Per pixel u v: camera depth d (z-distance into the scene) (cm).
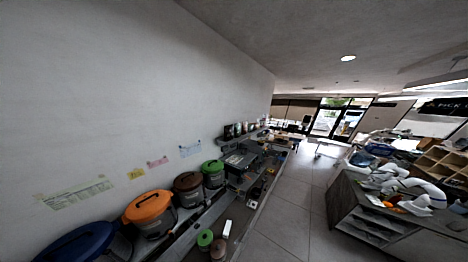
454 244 98.5
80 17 38.8
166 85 66.8
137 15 49.0
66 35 37.8
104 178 57.5
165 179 87.1
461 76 82.7
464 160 165.6
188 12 63.9
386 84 249.5
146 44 54.2
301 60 129.2
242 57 114.2
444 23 65.7
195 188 84.8
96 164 53.6
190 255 78.5
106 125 52.1
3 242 40.7
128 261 61.4
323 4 56.1
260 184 148.9
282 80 245.8
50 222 48.0
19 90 34.7
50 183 44.8
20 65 33.7
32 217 43.9
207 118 102.2
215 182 110.4
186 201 88.1
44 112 39.0
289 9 59.8
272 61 135.5
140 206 64.5
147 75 58.2
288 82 266.7
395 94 375.6
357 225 141.9
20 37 32.5
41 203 44.5
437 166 181.3
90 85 45.0
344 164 209.4
